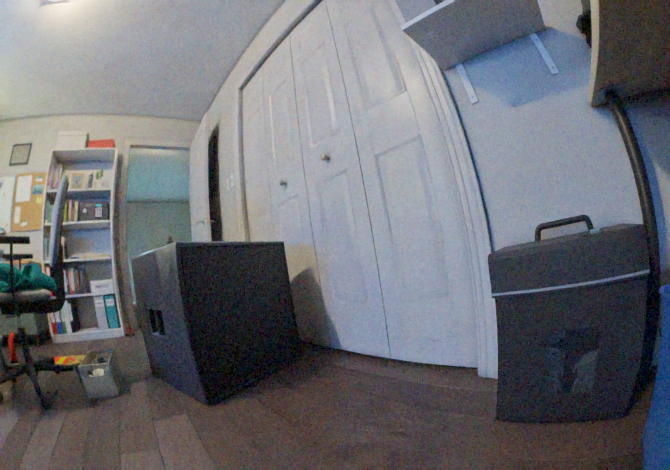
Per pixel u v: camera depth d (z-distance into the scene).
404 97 0.875
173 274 0.749
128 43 1.261
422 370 0.835
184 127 2.695
